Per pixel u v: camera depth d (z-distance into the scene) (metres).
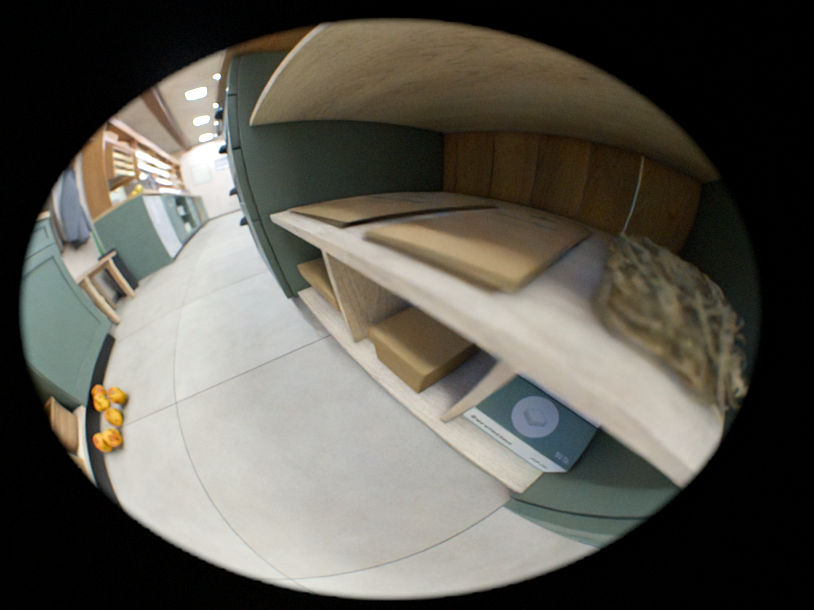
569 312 0.083
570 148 0.207
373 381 0.415
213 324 0.569
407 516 0.170
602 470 0.072
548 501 0.081
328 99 0.140
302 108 0.158
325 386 0.404
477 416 0.215
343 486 0.225
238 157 0.221
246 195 0.290
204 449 0.238
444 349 0.239
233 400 0.357
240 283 0.783
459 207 0.267
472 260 0.103
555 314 0.082
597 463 0.088
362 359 0.342
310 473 0.242
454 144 0.401
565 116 0.103
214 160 2.693
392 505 0.192
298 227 0.220
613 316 0.064
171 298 0.733
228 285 0.778
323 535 0.121
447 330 0.264
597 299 0.083
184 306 0.666
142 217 0.779
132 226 0.750
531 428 0.174
